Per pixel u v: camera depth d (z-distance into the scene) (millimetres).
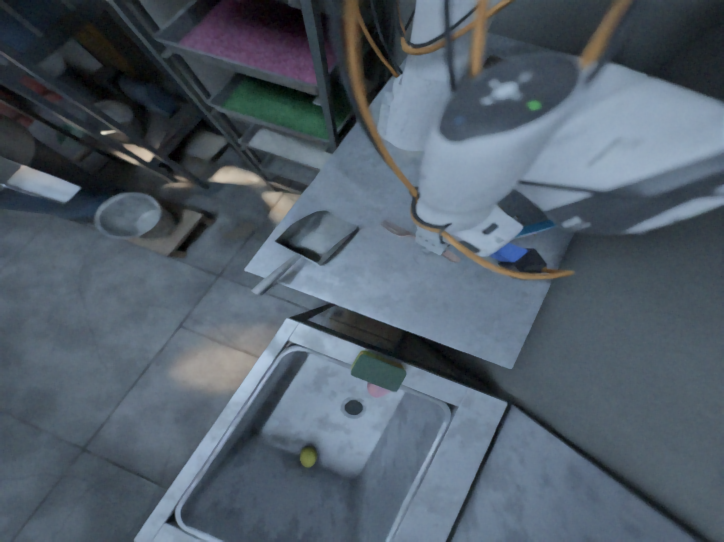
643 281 277
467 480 311
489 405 331
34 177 799
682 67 429
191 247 1232
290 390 505
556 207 158
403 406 469
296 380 510
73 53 1205
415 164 439
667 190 109
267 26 561
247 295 1176
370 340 1128
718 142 95
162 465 1013
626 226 135
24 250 1229
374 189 428
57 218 1269
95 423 1050
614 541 178
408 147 437
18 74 697
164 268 1207
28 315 1155
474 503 296
